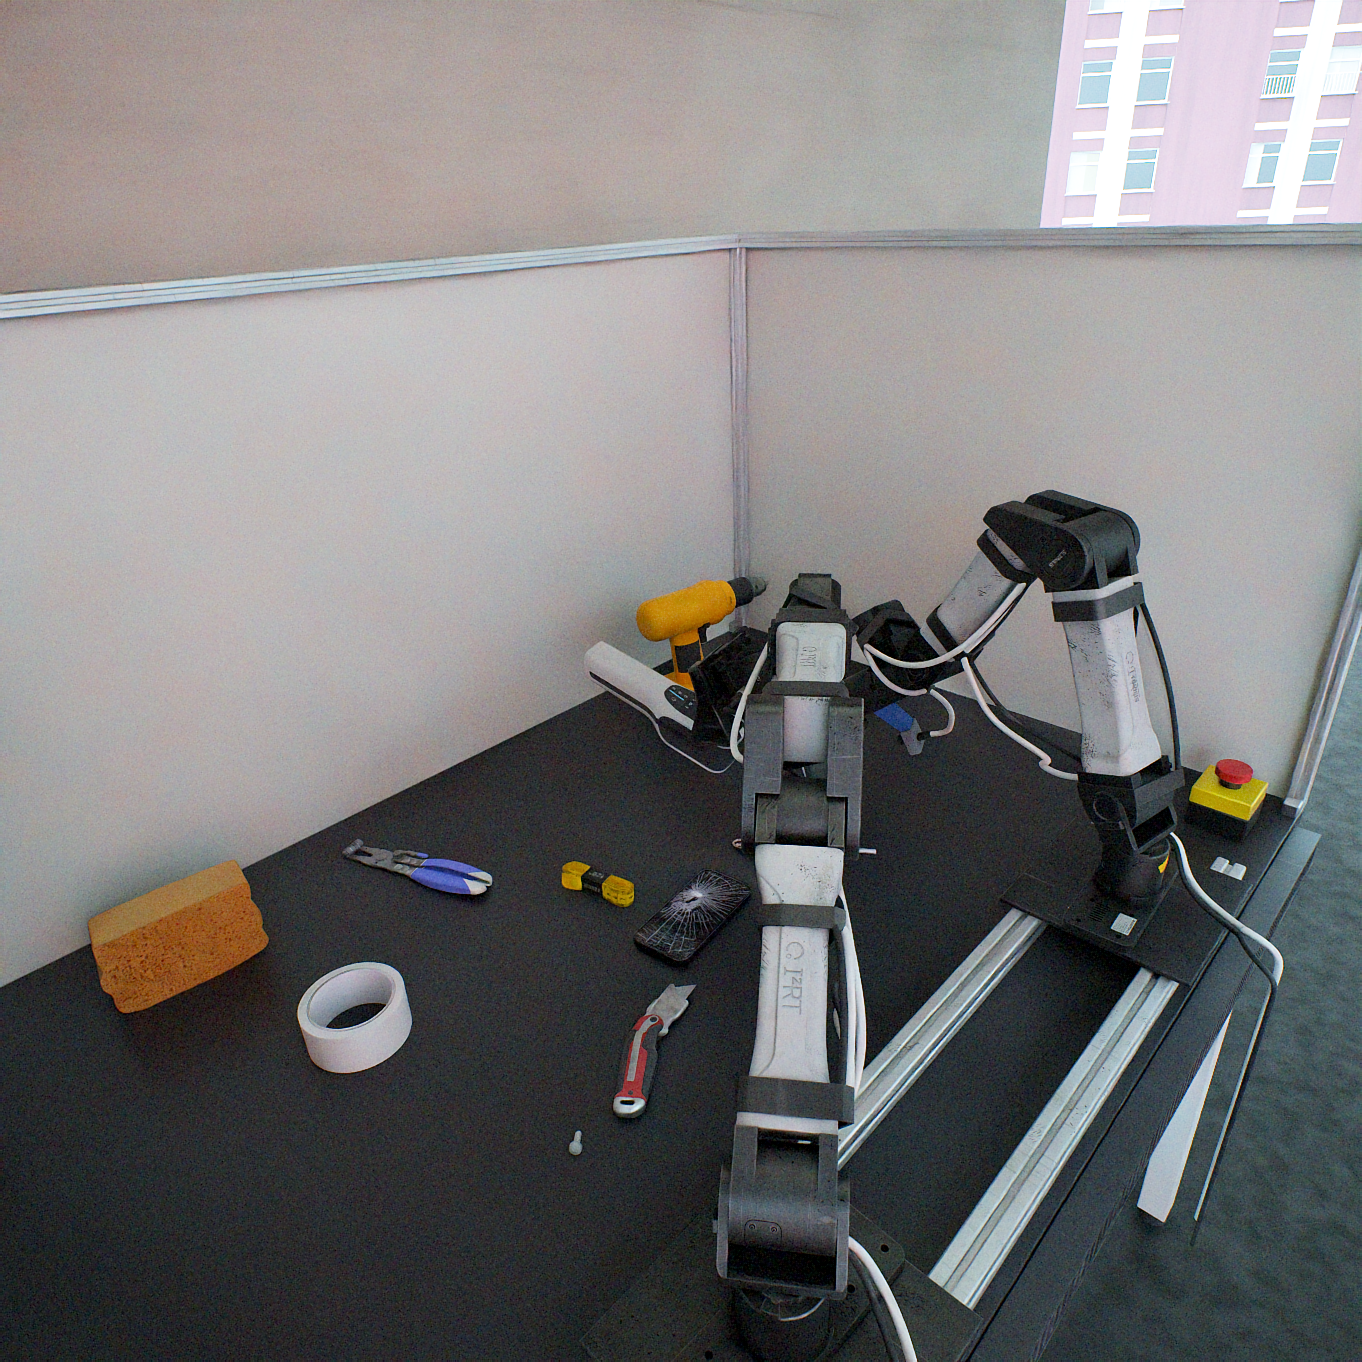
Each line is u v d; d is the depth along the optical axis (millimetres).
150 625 1027
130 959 957
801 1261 609
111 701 1020
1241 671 1211
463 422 1238
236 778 1150
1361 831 2483
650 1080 858
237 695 1121
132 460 969
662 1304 664
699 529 1639
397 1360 672
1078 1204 757
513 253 1198
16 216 930
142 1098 883
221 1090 888
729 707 1015
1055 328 1217
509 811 1279
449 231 1260
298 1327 695
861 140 1812
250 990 1002
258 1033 948
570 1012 956
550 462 1361
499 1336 684
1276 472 1105
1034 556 947
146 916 967
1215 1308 1452
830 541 1590
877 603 1569
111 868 1071
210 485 1031
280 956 1046
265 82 1053
